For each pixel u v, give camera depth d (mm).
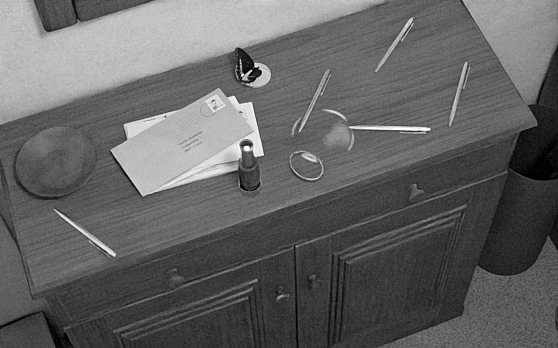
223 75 1747
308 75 1742
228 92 1728
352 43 1777
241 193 1619
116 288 1643
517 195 2173
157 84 1741
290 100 1715
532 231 2300
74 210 1612
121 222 1598
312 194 1620
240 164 1558
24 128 1700
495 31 2076
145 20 1651
